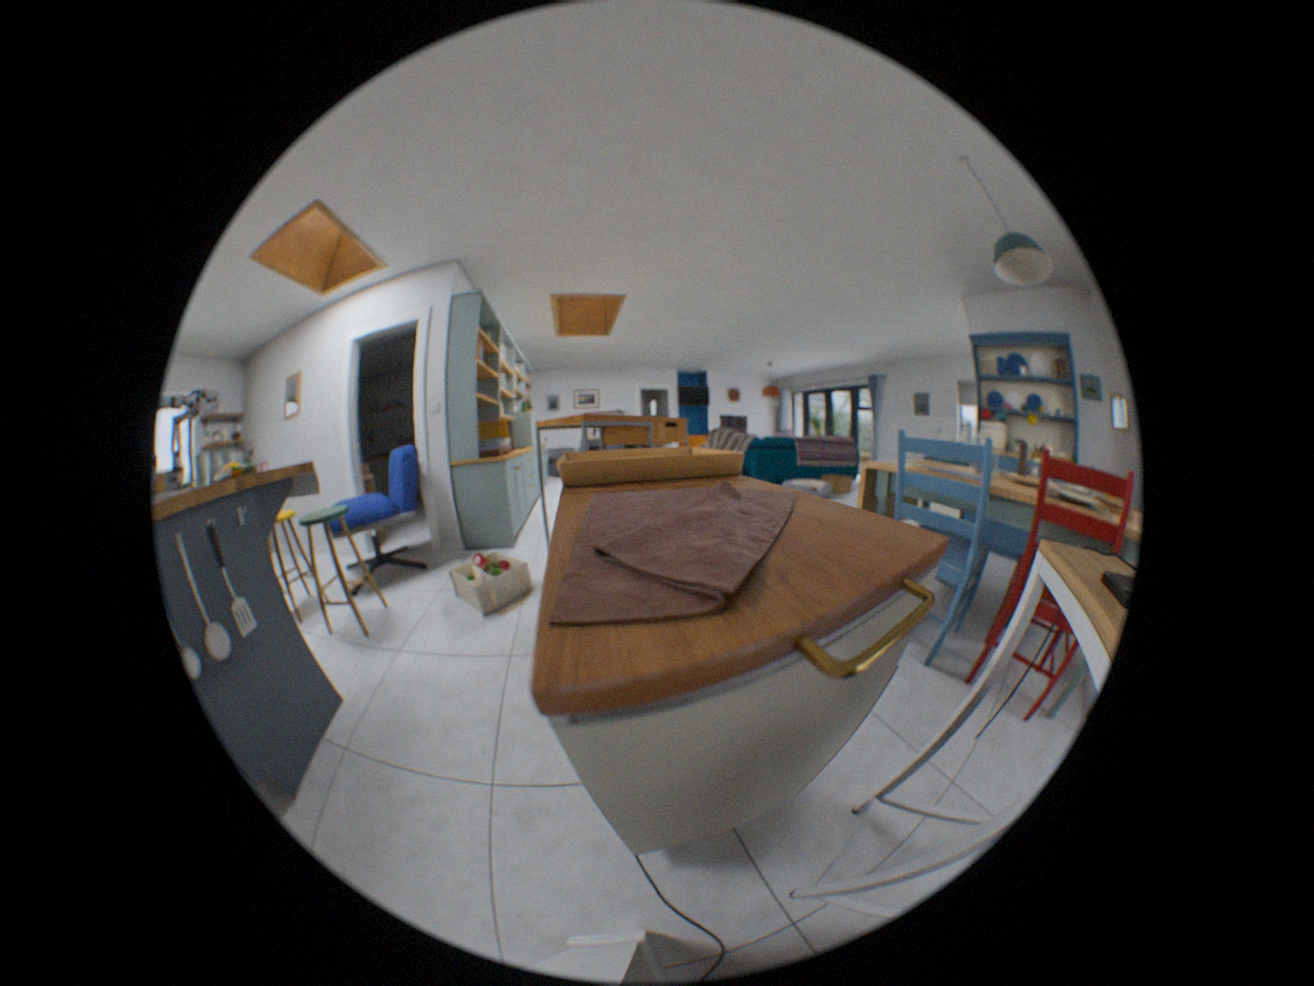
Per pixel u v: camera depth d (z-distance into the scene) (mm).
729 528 242
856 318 2651
